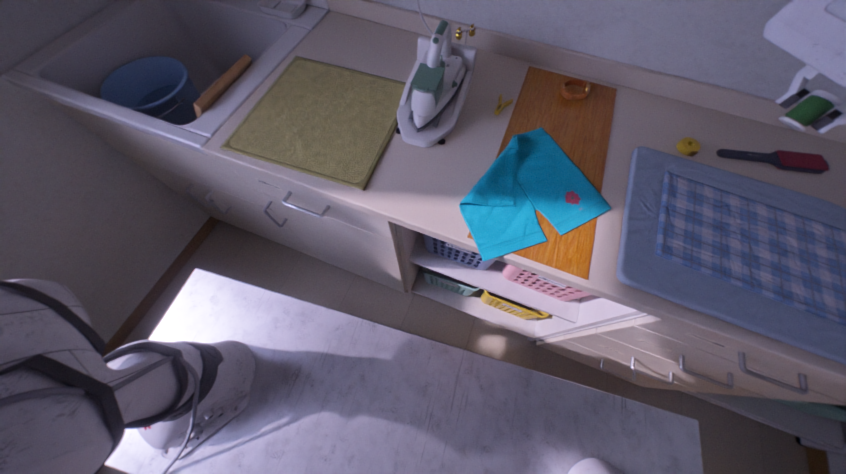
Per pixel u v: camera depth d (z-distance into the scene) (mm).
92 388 305
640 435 585
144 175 1121
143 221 1174
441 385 616
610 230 580
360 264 1139
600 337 820
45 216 902
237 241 1468
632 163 627
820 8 280
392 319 1320
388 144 663
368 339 653
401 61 787
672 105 735
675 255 525
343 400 601
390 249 835
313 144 654
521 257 551
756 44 611
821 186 636
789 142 689
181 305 677
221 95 721
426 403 602
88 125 887
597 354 990
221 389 533
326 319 669
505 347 1278
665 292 501
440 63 651
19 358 288
